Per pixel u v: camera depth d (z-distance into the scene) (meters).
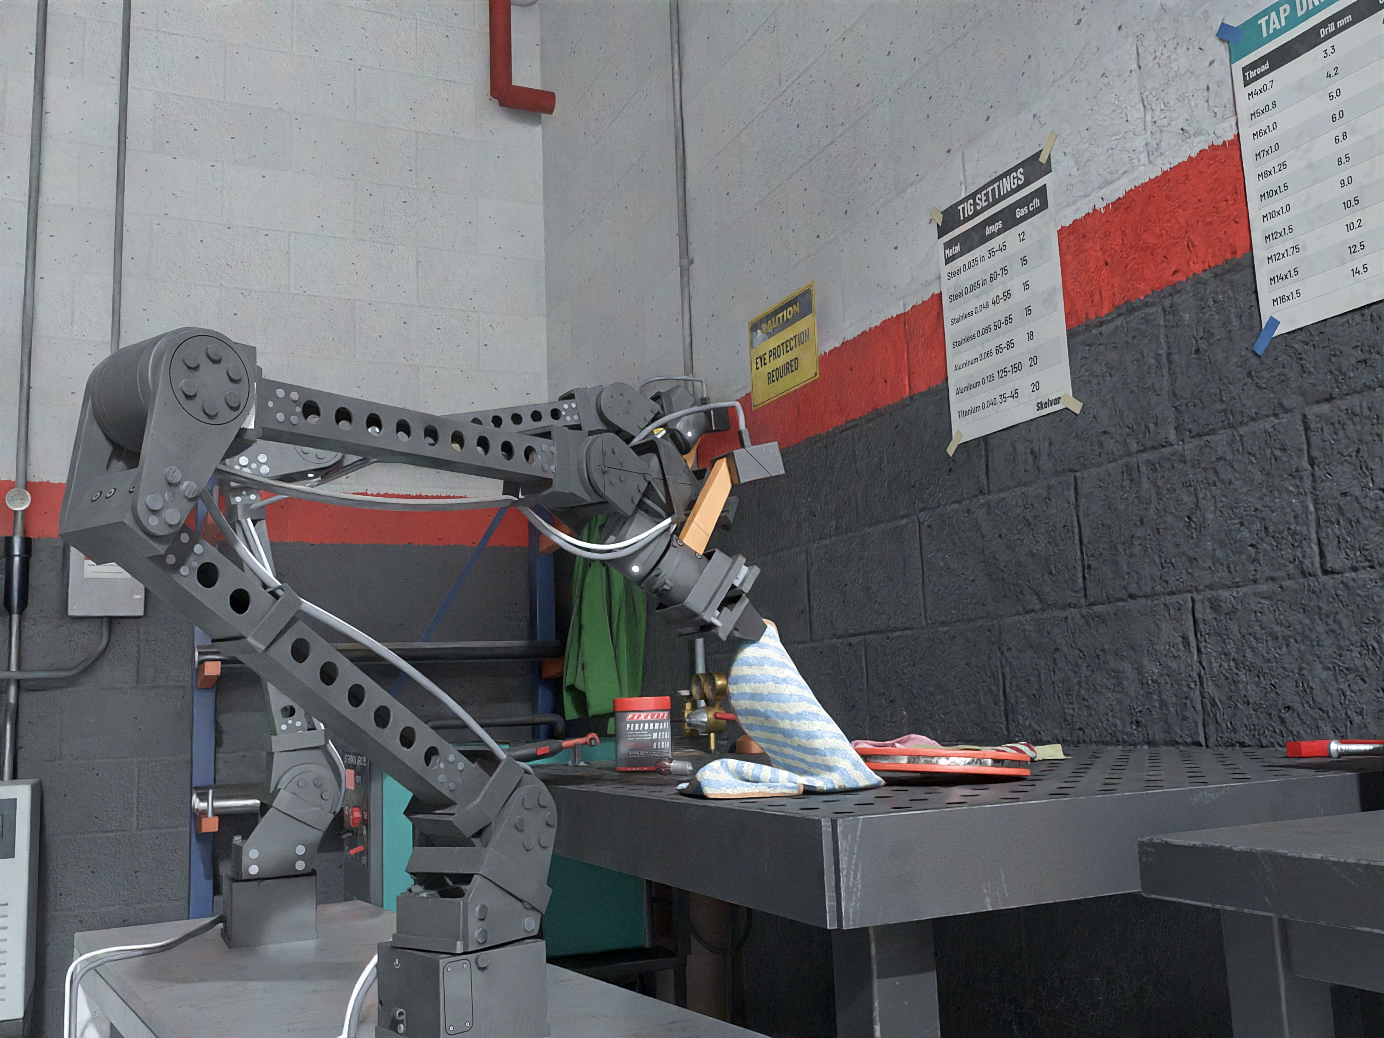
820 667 2.536
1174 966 1.671
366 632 3.846
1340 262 1.468
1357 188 1.449
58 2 3.750
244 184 3.901
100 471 0.749
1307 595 1.499
